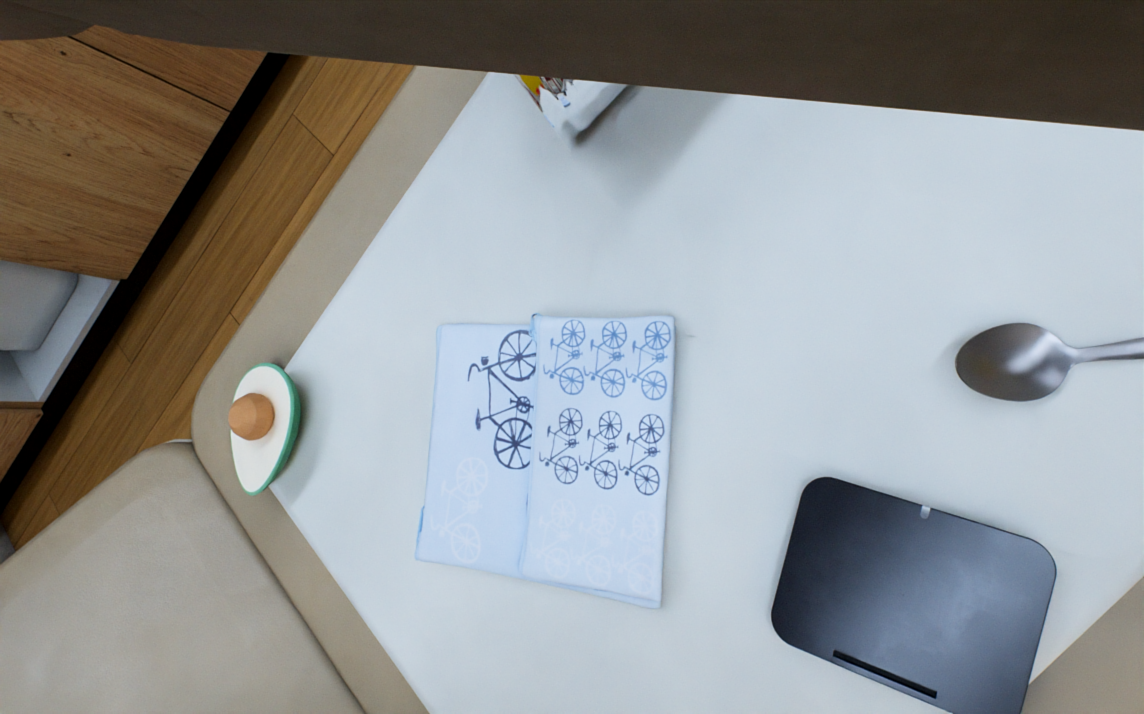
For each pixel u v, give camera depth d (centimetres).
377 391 55.7
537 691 47.4
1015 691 35.2
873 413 40.6
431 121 56.3
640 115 48.7
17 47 118.0
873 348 40.9
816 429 41.8
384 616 53.2
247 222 161.7
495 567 48.5
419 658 51.5
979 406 38.4
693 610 43.7
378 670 53.0
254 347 62.0
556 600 47.5
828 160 43.1
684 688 43.4
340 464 56.5
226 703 54.7
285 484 58.7
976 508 38.0
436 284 54.4
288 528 58.1
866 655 38.1
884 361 40.6
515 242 51.9
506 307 51.6
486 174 53.6
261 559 59.6
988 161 39.5
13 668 57.8
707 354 45.0
